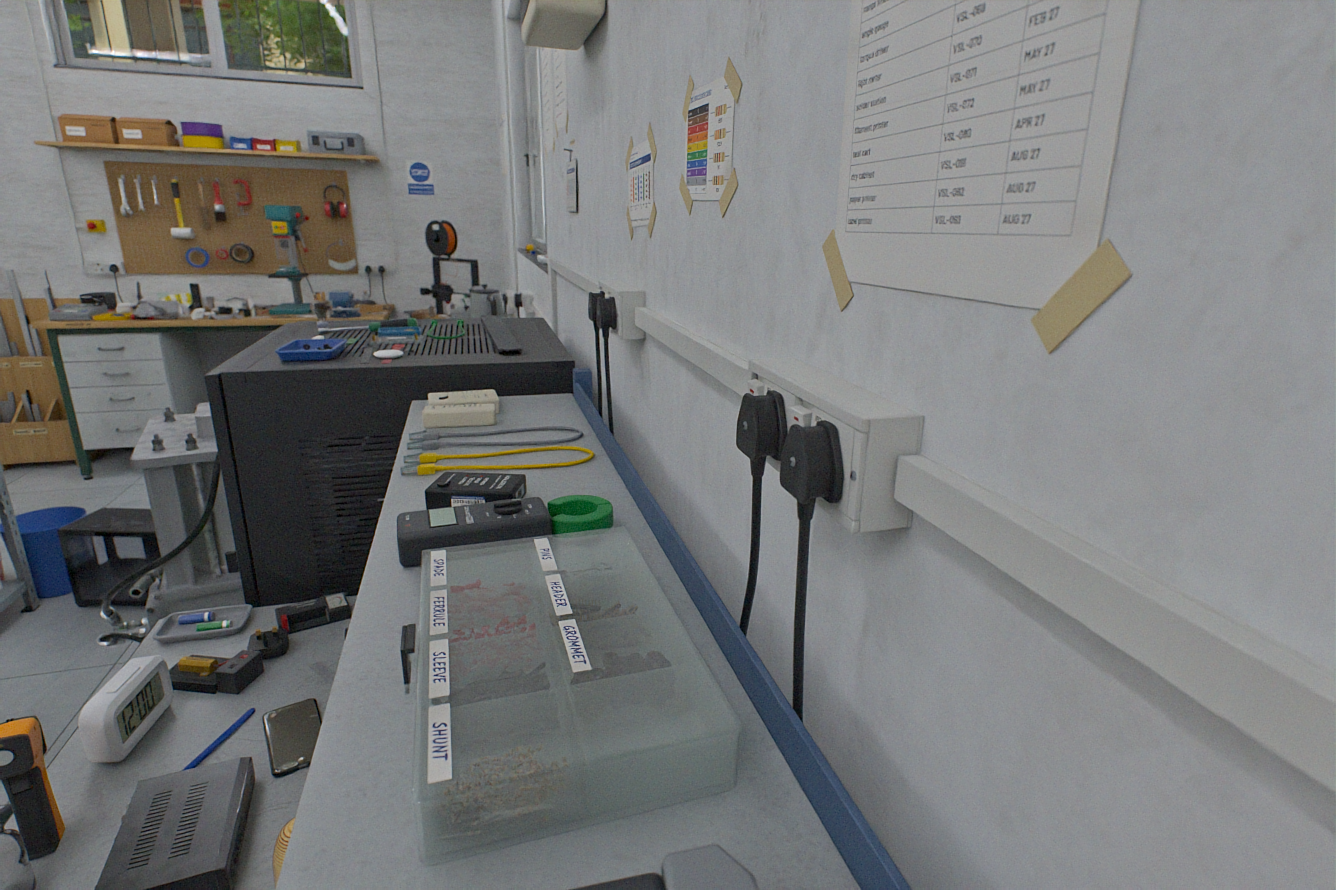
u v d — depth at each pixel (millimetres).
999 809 345
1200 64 229
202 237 4169
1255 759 227
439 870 352
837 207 456
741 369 597
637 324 964
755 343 607
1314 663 206
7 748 704
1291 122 205
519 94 3254
